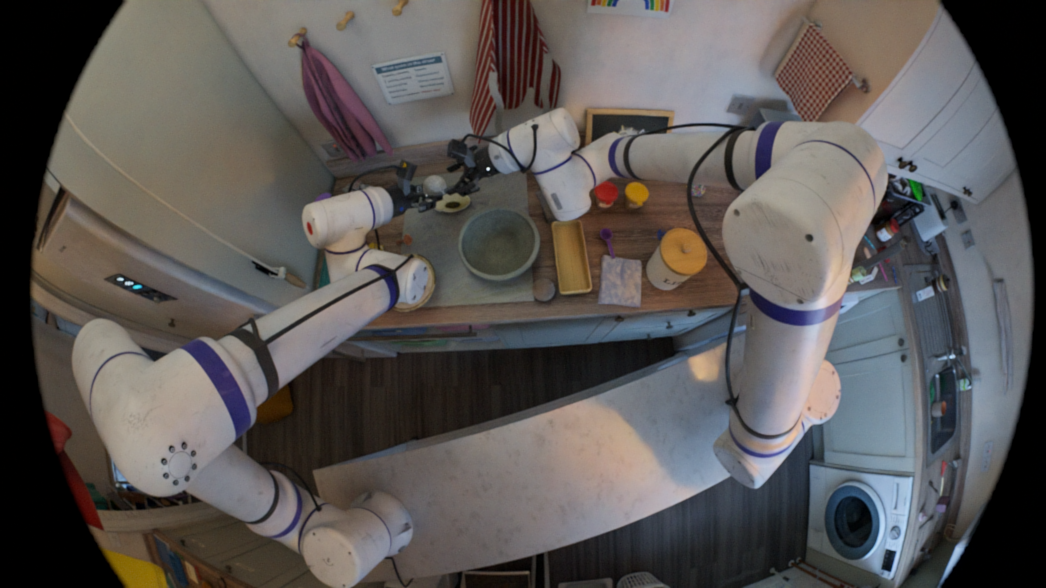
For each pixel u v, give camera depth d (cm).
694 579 142.0
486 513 79.9
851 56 45.3
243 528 122.6
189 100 44.6
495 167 76.5
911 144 51.5
